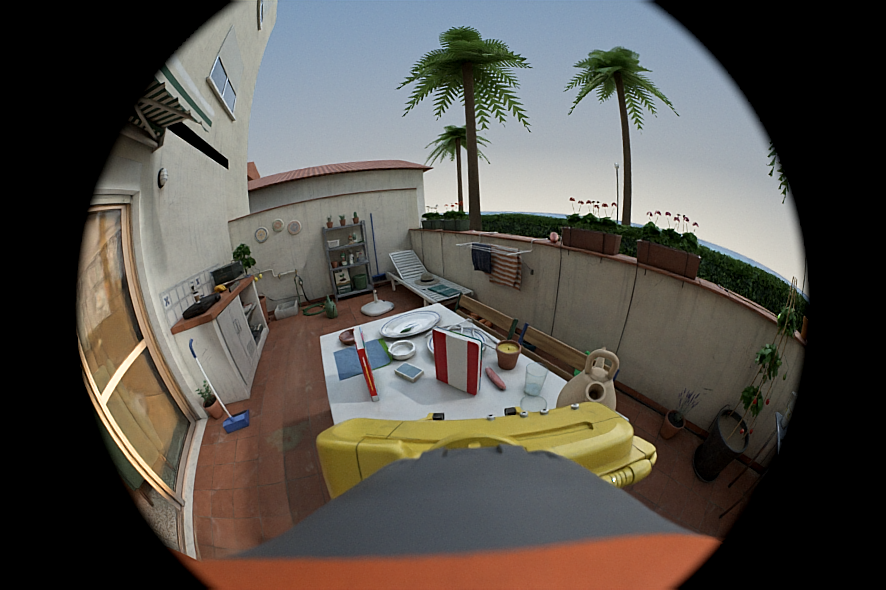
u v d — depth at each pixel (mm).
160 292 822
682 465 596
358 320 2998
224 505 523
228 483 693
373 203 3778
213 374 1259
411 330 1124
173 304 1009
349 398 703
